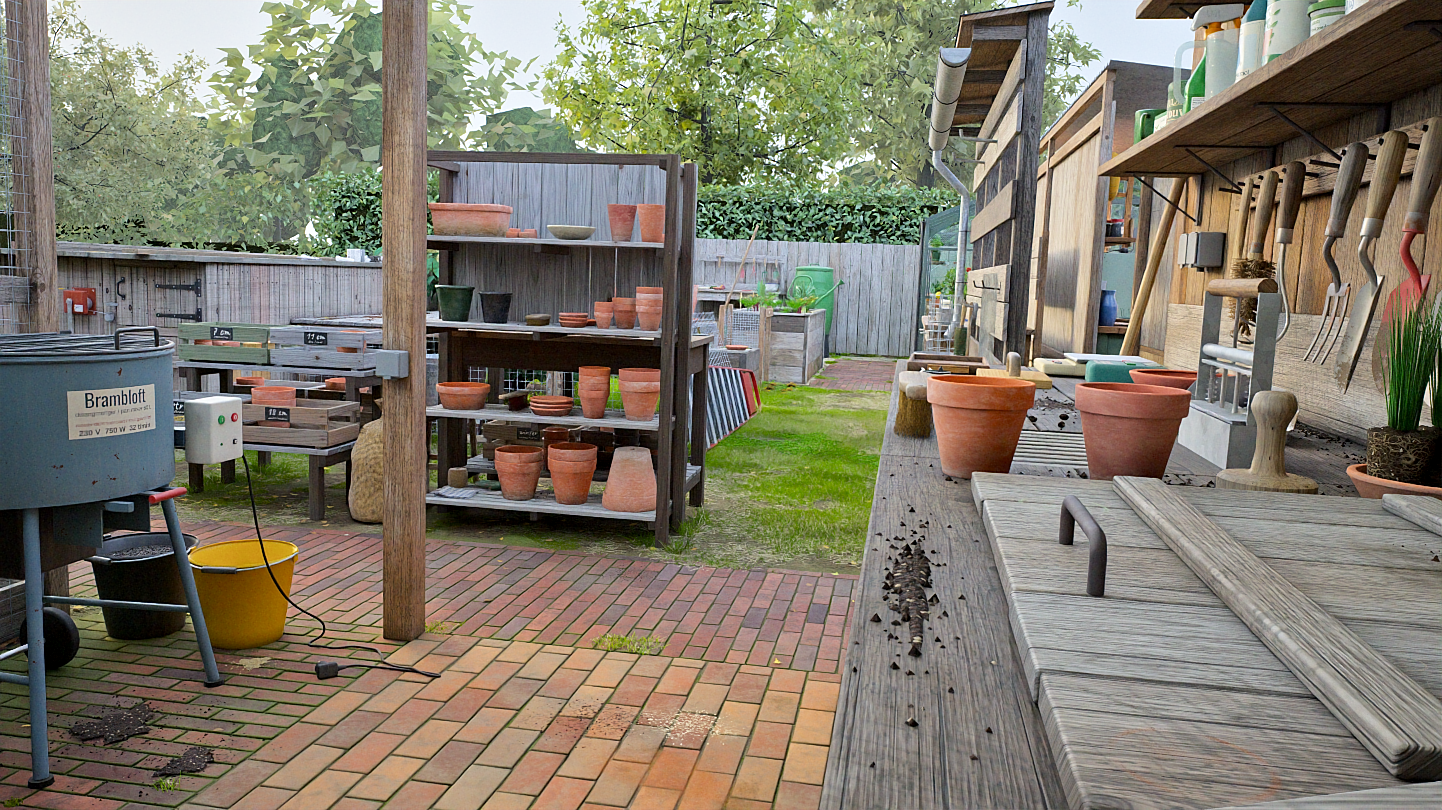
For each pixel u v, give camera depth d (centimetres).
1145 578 65.3
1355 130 157.1
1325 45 113.9
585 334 441.6
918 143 2986.2
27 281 286.9
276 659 284.6
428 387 485.9
